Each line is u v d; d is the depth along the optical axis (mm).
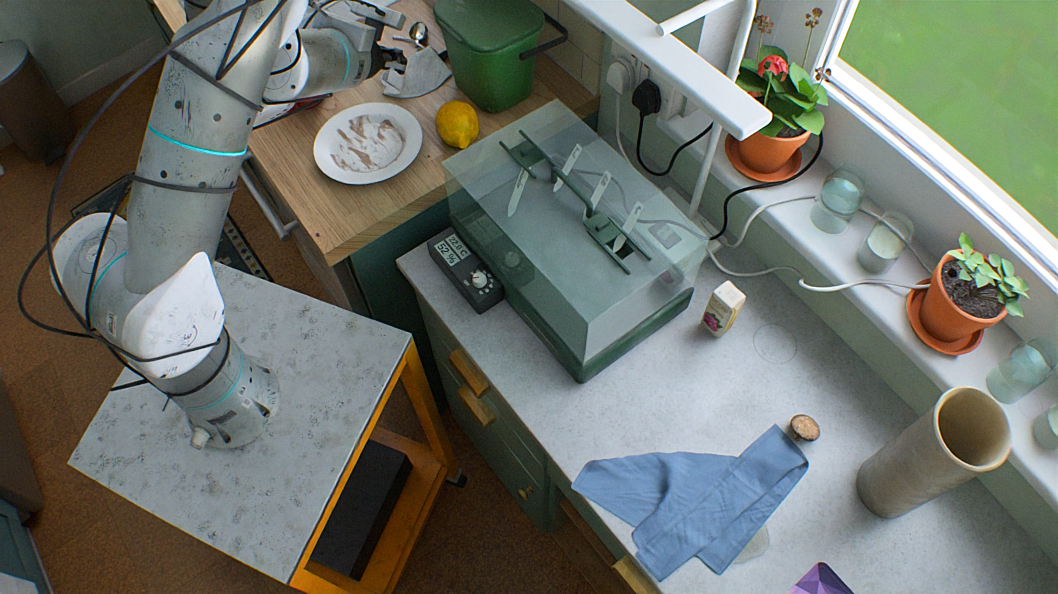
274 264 2225
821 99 952
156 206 656
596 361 1049
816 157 1060
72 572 1730
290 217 1685
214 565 1755
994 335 953
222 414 980
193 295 707
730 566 949
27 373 2037
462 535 1800
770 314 1147
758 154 1055
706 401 1074
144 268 677
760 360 1106
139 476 1018
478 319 1151
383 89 1349
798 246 1049
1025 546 937
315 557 1466
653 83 1116
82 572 1731
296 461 1032
